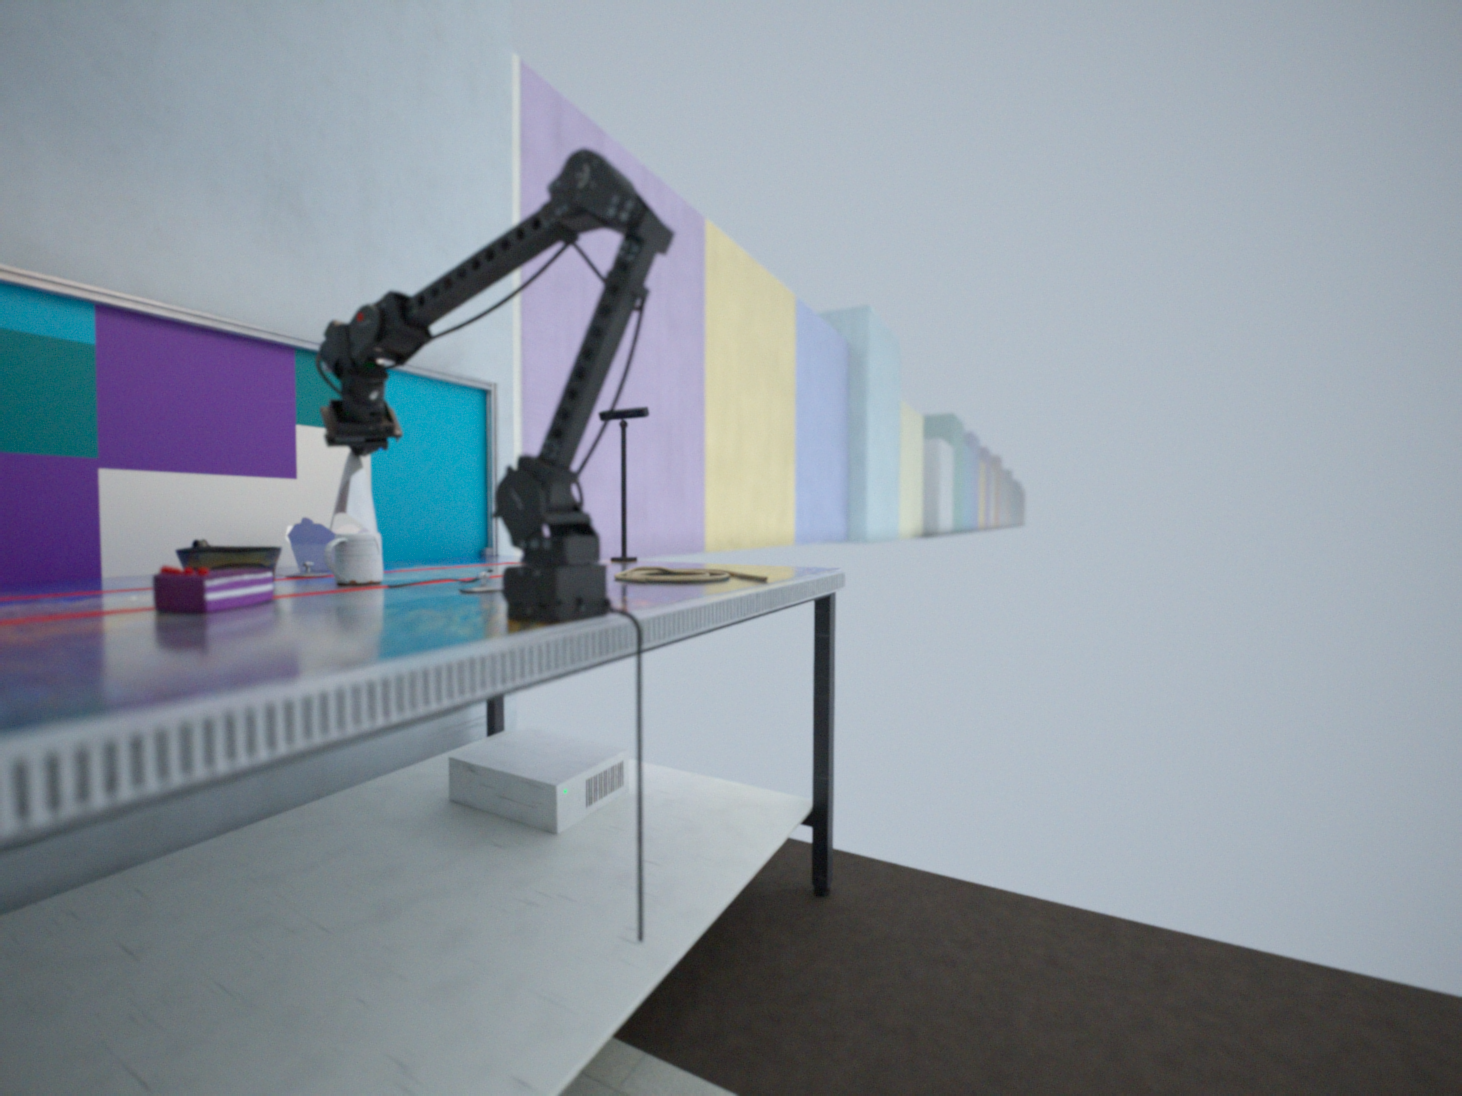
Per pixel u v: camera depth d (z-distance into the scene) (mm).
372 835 1507
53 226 1314
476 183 2291
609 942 1128
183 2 1501
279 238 1711
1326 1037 1191
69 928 1141
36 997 971
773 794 1749
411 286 2070
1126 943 1475
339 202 1853
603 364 786
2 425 1205
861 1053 1170
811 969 1395
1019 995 1314
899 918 1577
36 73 1282
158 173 1471
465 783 1669
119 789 371
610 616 828
